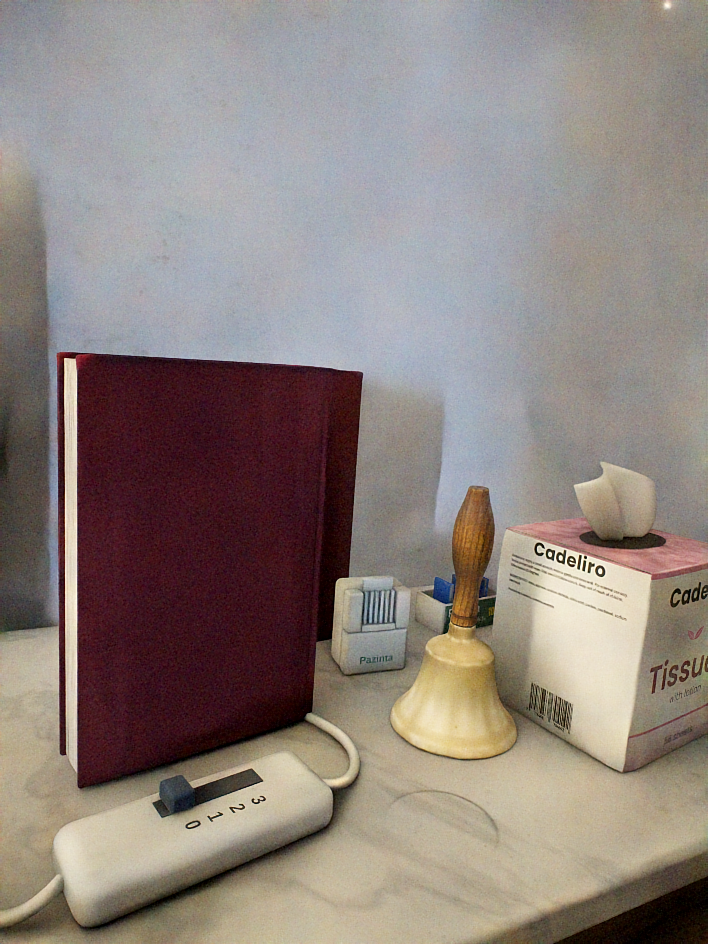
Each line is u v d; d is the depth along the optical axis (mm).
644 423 857
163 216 558
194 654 377
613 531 446
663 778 402
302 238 614
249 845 307
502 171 696
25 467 545
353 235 635
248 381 368
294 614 415
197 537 366
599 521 442
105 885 269
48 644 523
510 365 745
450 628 434
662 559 413
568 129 723
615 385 822
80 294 540
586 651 418
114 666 351
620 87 744
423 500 726
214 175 570
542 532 462
